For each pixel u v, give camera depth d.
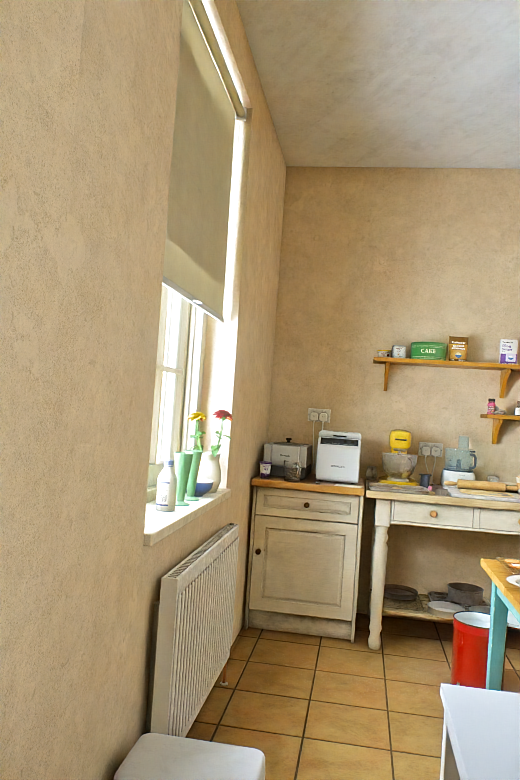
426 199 4.271
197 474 2.648
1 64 1.055
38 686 1.321
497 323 4.170
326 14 2.699
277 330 4.396
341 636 3.719
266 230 3.776
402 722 2.755
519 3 2.539
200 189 2.564
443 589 4.162
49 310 1.269
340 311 4.334
